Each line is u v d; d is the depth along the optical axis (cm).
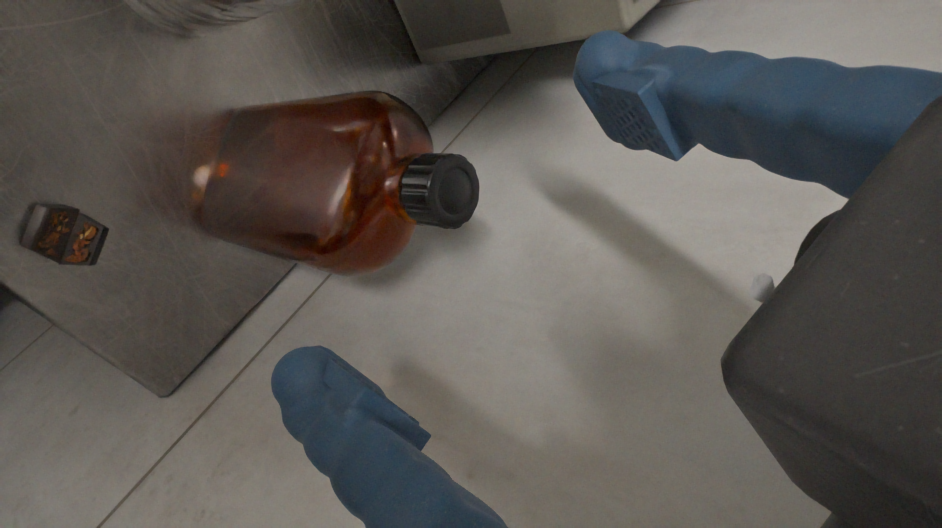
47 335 55.2
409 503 9.7
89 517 31.4
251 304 39.1
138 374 34.5
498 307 28.7
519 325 27.1
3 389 50.3
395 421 13.5
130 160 32.5
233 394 33.7
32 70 28.8
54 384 46.2
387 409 13.3
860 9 33.2
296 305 37.9
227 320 38.0
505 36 39.1
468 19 40.1
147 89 32.6
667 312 23.8
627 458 20.0
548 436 22.1
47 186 29.9
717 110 12.5
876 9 32.4
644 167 31.6
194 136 34.8
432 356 28.3
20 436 42.3
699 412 20.0
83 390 43.1
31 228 28.6
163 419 35.2
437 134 47.7
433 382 27.0
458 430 24.2
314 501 25.0
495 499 21.1
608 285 26.4
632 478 19.4
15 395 48.2
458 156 22.7
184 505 28.6
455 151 43.8
